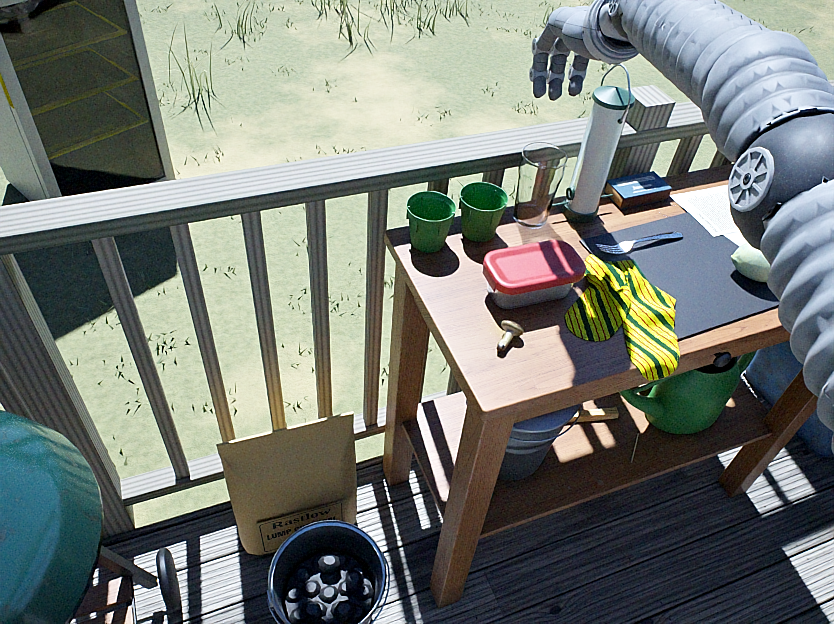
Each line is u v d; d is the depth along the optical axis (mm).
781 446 1728
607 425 1669
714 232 1336
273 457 1476
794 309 428
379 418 1836
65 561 864
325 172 1202
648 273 1237
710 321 1159
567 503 1511
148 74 2389
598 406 1709
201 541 1699
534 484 1539
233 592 1618
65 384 1299
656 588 1694
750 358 1644
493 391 1025
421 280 1188
